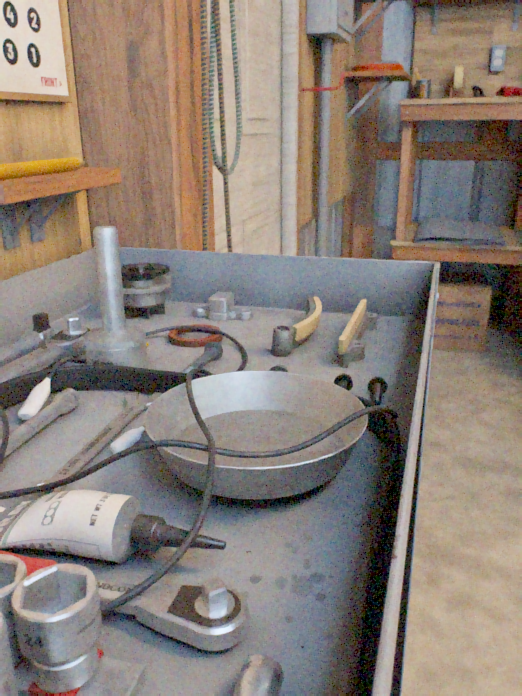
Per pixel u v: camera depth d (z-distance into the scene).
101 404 0.544
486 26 2.968
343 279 0.776
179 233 0.857
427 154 3.233
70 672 0.257
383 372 0.608
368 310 0.780
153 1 0.764
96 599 0.258
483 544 1.633
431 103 2.590
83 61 0.812
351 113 2.764
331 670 0.279
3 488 0.420
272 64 1.667
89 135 0.843
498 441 2.155
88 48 0.804
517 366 2.809
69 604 0.275
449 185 3.289
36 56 0.709
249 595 0.323
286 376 0.495
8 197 0.595
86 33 0.799
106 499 0.343
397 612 0.279
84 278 0.826
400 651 0.943
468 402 2.454
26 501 0.384
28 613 0.245
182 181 0.846
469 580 1.506
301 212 2.104
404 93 3.205
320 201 2.228
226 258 0.809
